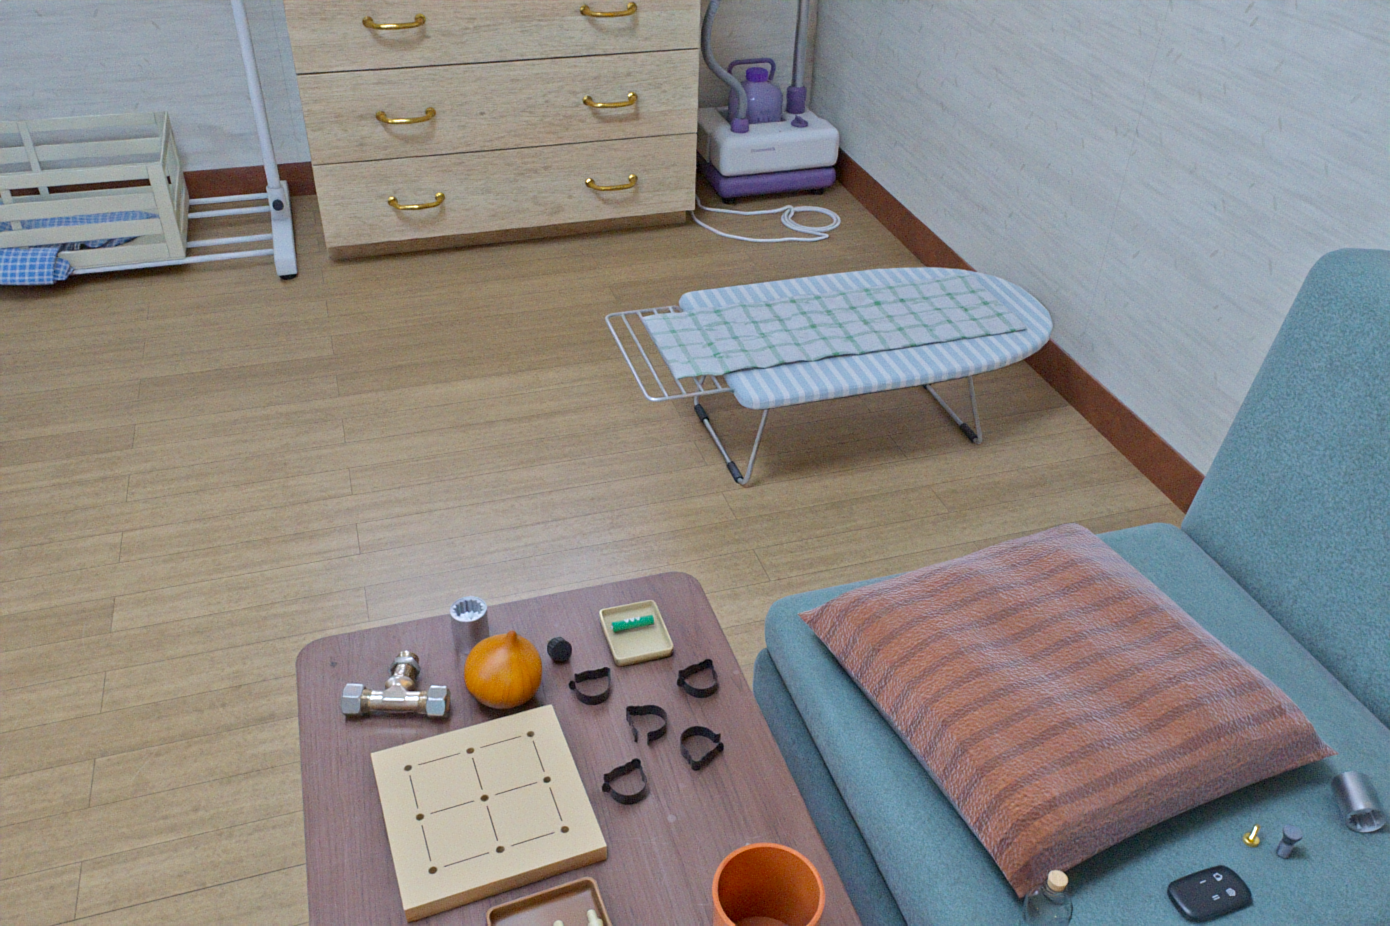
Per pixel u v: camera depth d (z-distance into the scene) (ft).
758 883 2.995
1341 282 4.375
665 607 4.043
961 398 7.028
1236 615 4.623
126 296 7.769
